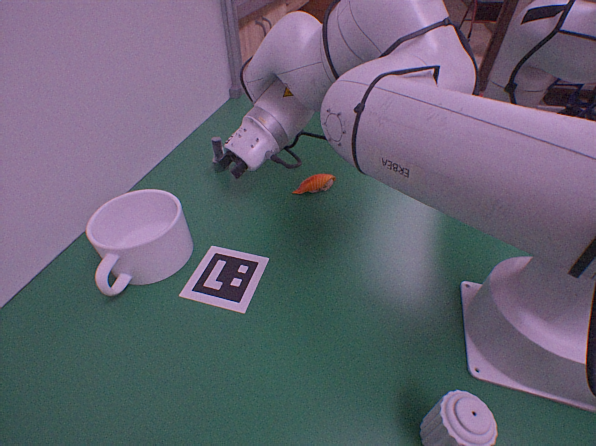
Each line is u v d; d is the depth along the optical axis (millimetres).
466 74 281
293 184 587
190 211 532
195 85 728
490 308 316
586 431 291
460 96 180
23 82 377
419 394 317
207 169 628
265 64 403
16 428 299
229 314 386
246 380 328
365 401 312
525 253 454
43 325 378
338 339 361
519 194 161
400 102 200
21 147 388
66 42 420
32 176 407
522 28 423
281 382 327
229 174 614
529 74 449
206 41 741
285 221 511
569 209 148
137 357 348
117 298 405
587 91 2702
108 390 323
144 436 293
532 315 292
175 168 632
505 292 316
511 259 349
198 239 483
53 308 395
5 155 372
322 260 449
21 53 370
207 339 362
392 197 554
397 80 209
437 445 255
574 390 293
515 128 158
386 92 208
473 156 172
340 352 349
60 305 398
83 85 454
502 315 300
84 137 470
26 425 300
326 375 331
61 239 462
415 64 252
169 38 614
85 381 330
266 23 1467
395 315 382
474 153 172
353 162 255
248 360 344
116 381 329
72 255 461
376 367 337
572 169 143
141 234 482
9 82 363
